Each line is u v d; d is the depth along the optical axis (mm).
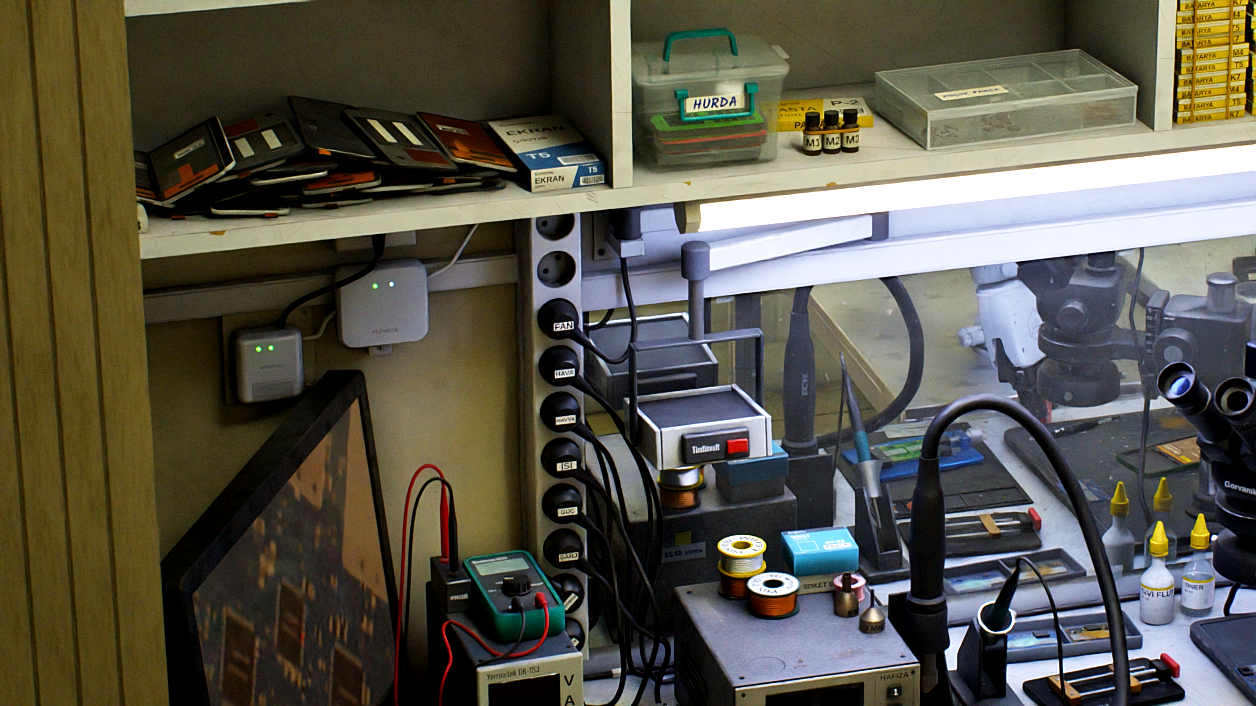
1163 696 3699
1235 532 3636
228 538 3190
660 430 3516
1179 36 3484
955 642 3832
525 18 3498
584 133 3415
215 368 3523
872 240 3626
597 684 3739
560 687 3474
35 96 1913
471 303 3586
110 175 1939
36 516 1991
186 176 3265
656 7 3538
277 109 3389
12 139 1916
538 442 3602
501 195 3313
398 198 3305
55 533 1997
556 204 3318
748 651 3515
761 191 3380
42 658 2020
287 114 3453
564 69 3465
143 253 3207
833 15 3601
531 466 3628
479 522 3669
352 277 3475
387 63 3468
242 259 3494
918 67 3552
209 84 3419
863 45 3622
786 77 3607
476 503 3661
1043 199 3739
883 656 3506
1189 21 3484
